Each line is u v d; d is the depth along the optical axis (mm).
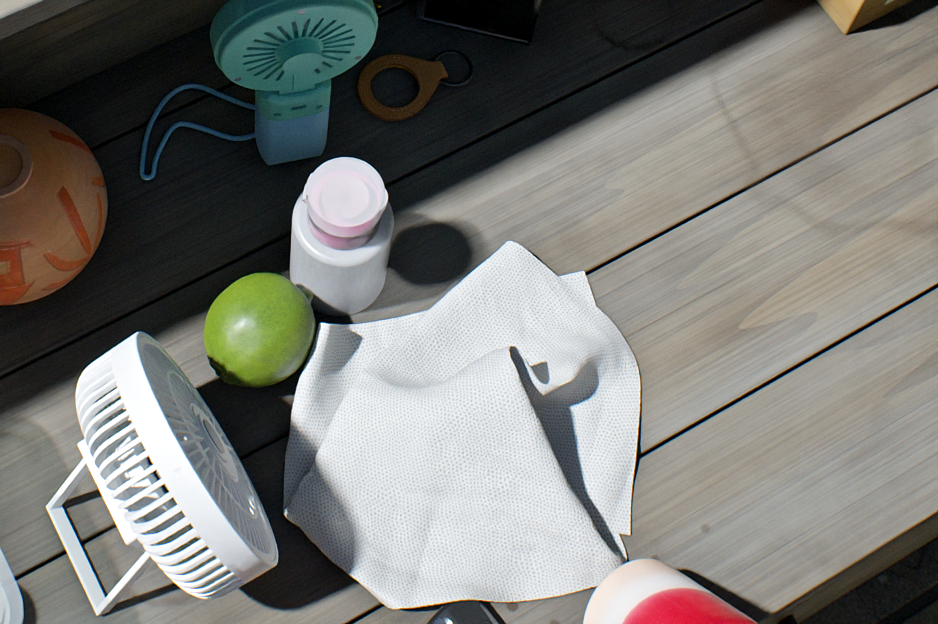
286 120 1115
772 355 1119
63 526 1040
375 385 1073
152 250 1138
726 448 1086
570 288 1133
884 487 1078
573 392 1094
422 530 1048
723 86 1218
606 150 1189
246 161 1174
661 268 1146
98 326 1112
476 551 1045
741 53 1233
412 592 1021
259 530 978
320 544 1033
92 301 1119
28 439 1072
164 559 932
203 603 1026
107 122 1185
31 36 1124
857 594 1902
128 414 937
